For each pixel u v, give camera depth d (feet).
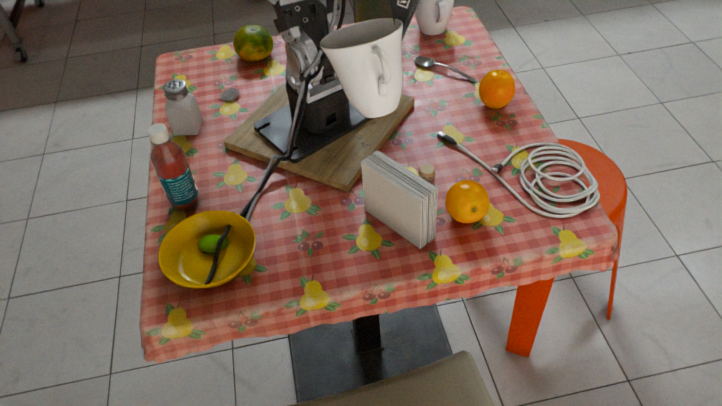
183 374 5.215
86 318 5.665
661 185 6.404
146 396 5.095
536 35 8.475
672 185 6.395
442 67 3.899
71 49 8.917
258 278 2.832
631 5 8.872
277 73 3.957
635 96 7.437
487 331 5.333
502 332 5.318
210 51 4.182
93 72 8.471
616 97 7.445
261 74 3.960
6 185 6.982
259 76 3.946
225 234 2.934
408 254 2.878
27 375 5.294
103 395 5.123
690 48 8.057
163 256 2.828
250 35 3.922
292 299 2.741
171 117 3.471
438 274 2.791
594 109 7.313
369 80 2.082
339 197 3.160
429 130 3.484
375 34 2.240
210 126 3.621
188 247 2.953
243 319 2.714
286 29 2.989
